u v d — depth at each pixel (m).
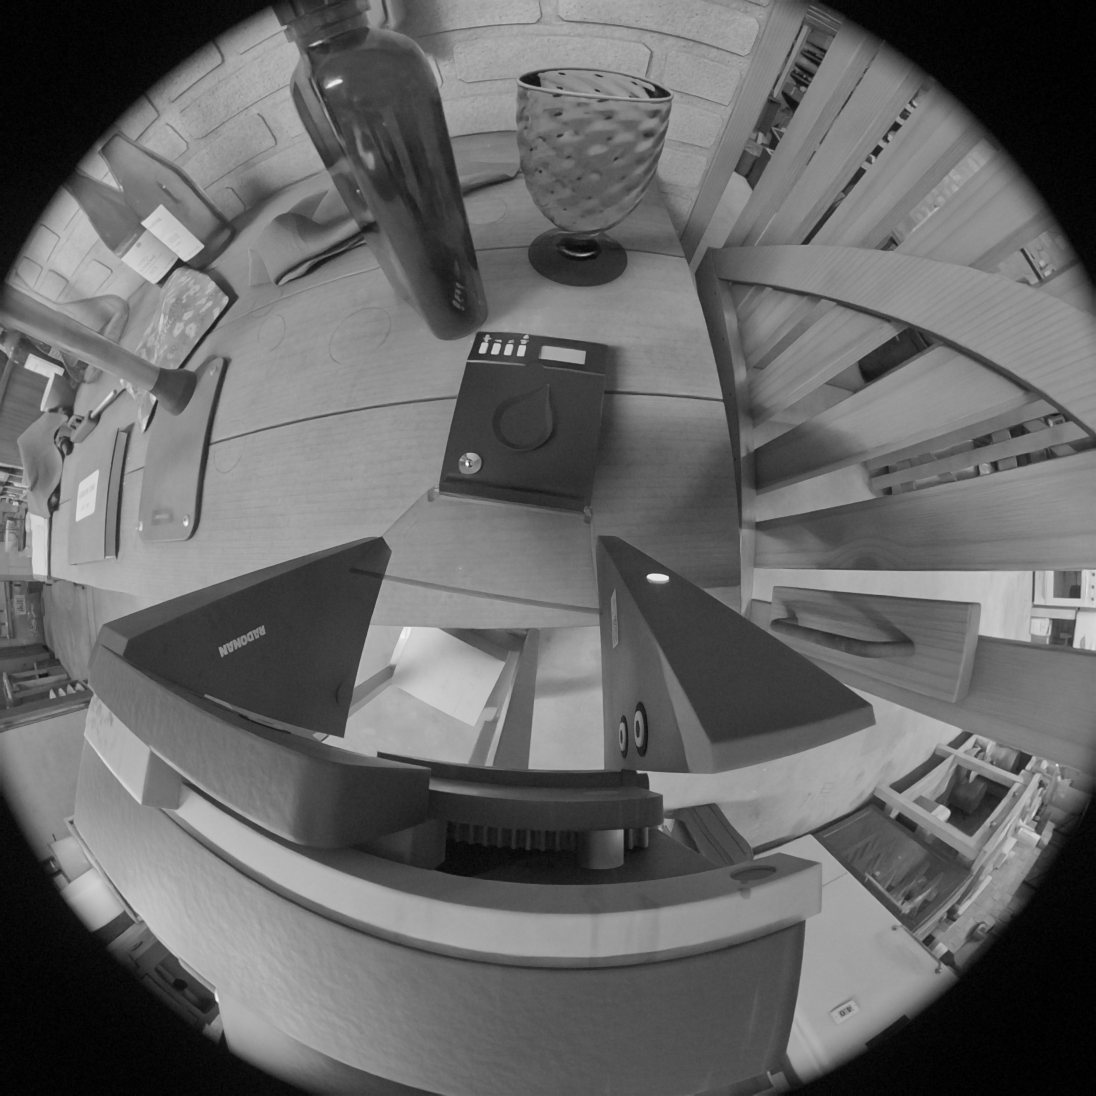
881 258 0.109
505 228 0.198
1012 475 0.064
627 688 0.056
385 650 1.061
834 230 0.154
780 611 0.264
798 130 0.122
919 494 0.135
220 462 0.187
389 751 1.036
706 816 0.938
